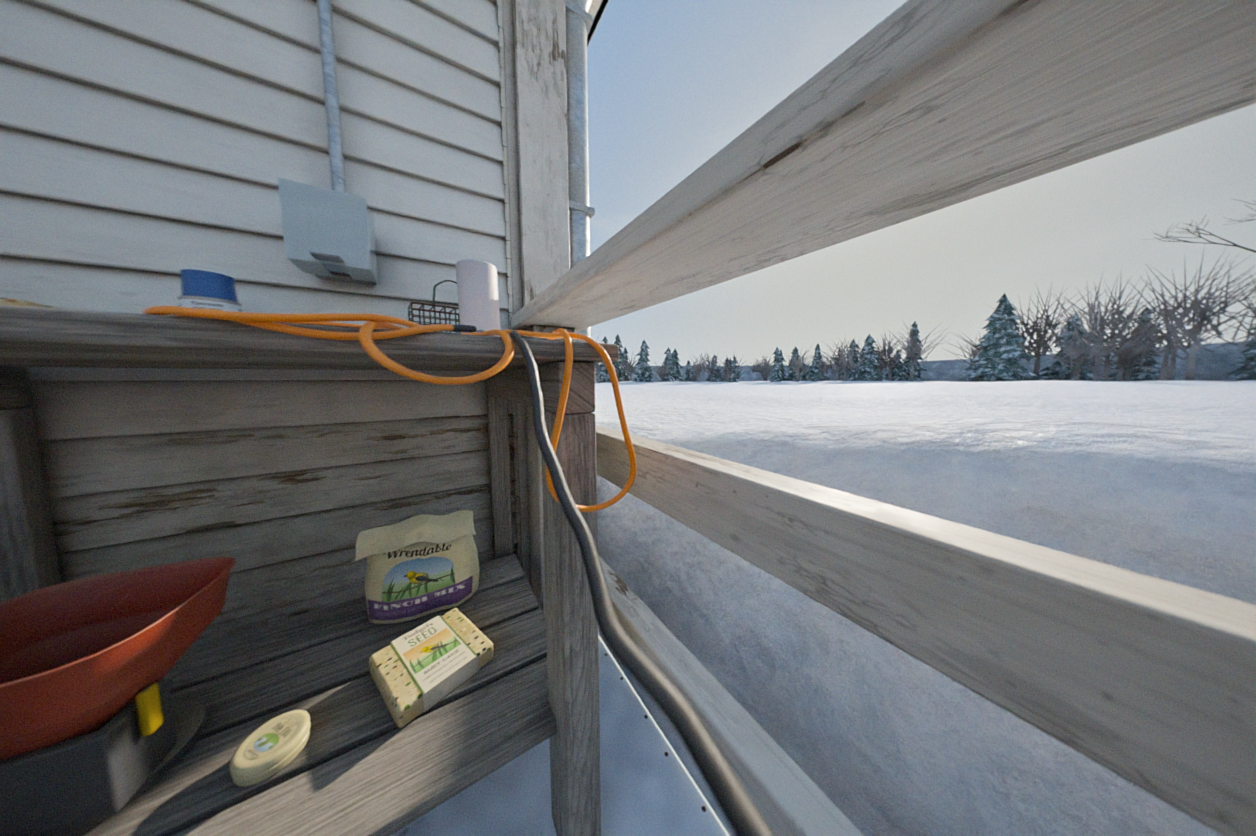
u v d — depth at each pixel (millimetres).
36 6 386
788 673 376
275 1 483
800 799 232
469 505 678
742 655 421
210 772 302
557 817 360
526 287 683
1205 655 97
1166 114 129
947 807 256
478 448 675
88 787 256
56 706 236
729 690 415
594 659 325
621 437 414
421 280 605
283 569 535
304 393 532
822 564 194
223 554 494
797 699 358
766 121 158
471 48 620
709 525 274
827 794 310
